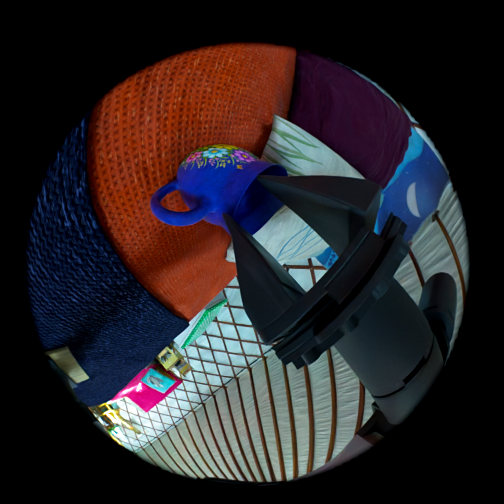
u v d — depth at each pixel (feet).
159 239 0.631
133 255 0.528
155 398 3.894
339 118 0.367
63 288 0.166
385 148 0.384
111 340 0.552
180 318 1.482
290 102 0.463
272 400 3.944
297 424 2.213
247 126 0.506
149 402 3.544
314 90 0.250
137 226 0.464
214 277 1.791
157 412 4.496
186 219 0.311
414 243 1.589
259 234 1.055
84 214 0.190
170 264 0.862
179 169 0.395
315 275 4.368
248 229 0.578
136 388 3.626
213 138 0.448
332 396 2.168
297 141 0.432
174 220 0.303
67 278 0.185
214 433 3.436
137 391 3.578
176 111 0.221
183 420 4.820
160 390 3.949
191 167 0.345
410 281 1.616
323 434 1.204
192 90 0.166
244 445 2.213
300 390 3.399
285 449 1.327
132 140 0.199
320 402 2.395
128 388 2.832
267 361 6.174
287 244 1.172
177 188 0.421
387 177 0.618
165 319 1.149
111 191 0.264
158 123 0.218
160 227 0.590
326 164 0.513
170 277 0.964
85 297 0.300
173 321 1.349
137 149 0.242
